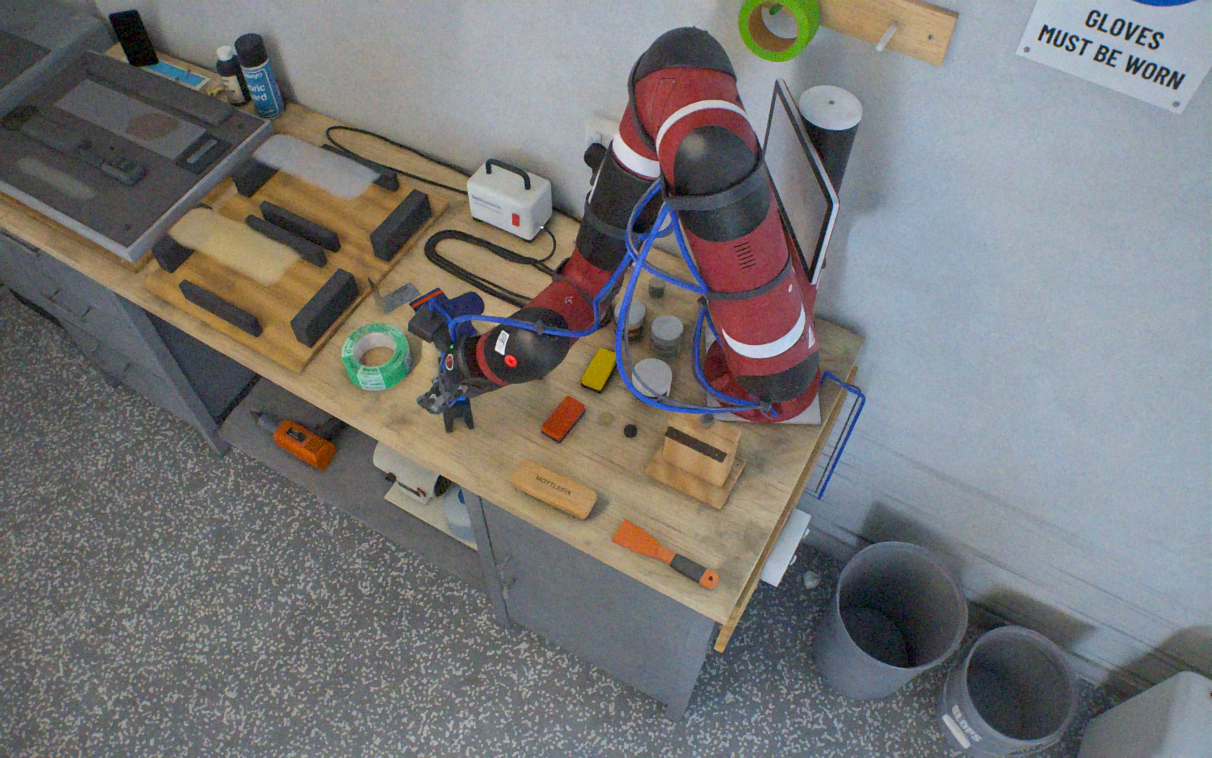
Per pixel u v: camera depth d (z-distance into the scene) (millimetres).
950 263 1465
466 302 1721
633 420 1583
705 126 888
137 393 2705
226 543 2425
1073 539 1817
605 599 1722
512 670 2231
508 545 1778
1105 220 1245
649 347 1670
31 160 1918
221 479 2536
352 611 2318
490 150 1877
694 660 1723
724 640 1574
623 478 1520
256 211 1861
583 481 1518
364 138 2004
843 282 1632
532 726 2152
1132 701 1894
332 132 2018
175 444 2602
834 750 2107
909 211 1431
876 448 1951
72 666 2225
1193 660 1898
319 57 1933
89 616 2303
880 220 1478
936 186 1366
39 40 2191
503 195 1742
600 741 2131
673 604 1557
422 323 1325
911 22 1166
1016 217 1327
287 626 2294
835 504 2207
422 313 1335
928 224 1430
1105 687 2154
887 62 1251
